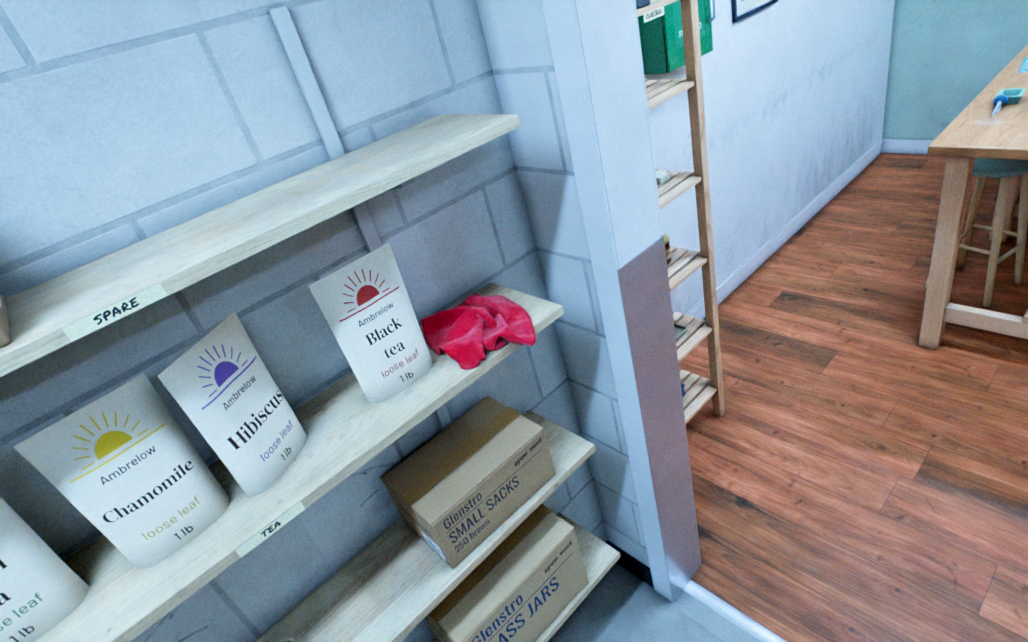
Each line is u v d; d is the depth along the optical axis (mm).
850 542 1835
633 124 1110
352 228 1036
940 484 1931
